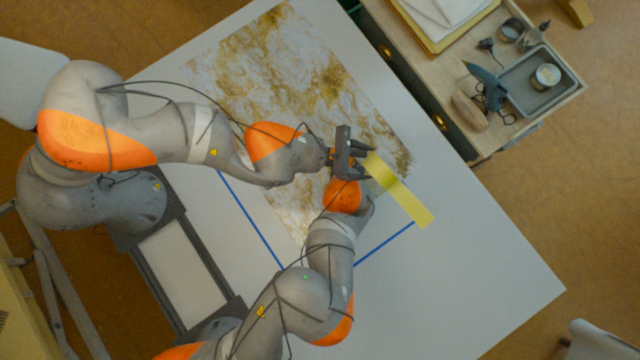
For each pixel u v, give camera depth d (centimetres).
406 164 133.4
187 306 126.0
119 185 109.2
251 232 130.1
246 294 126.3
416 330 123.1
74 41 239.8
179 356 80.6
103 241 216.0
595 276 207.1
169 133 66.9
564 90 134.1
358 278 126.5
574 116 224.1
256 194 132.6
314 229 89.4
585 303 204.6
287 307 70.5
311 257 86.8
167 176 134.4
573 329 177.9
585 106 225.1
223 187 133.3
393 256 127.7
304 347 122.8
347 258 85.4
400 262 127.2
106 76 64.6
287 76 140.5
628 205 213.9
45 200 85.5
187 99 139.7
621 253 209.1
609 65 229.6
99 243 215.8
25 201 85.6
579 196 215.3
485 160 153.5
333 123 136.7
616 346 157.7
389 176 91.8
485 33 139.9
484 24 140.6
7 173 224.6
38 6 244.9
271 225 130.4
